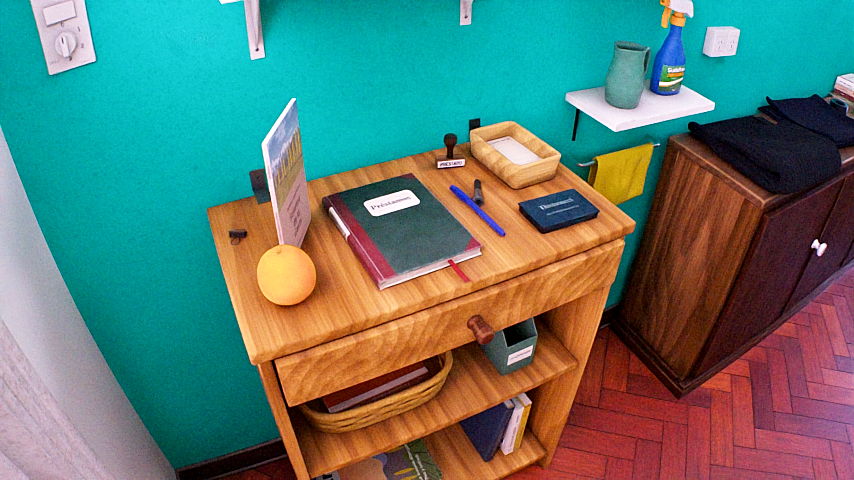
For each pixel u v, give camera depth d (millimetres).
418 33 892
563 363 1065
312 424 935
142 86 730
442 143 1046
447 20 901
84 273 842
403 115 972
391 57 896
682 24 1032
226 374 1127
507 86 1038
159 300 948
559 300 851
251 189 916
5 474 487
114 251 851
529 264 779
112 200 802
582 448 1385
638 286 1592
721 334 1382
